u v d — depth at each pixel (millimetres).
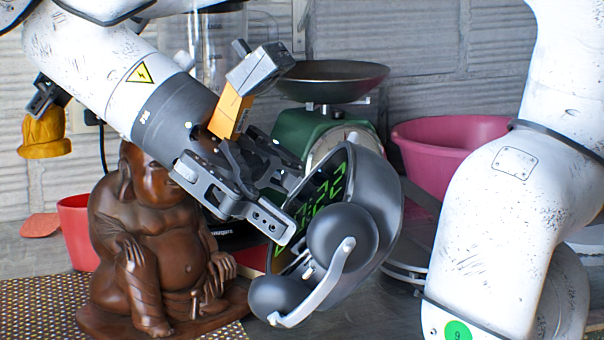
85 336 1153
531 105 773
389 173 749
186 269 1166
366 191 712
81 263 1361
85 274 1355
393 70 1838
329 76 1700
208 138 790
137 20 1148
